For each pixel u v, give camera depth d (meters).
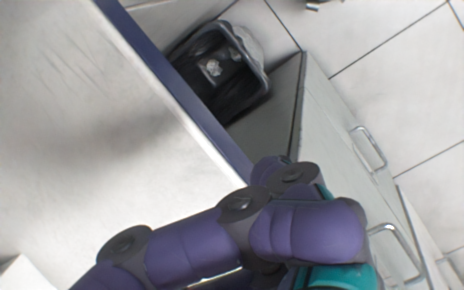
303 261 0.050
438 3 0.889
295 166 0.078
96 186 0.231
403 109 1.040
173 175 0.213
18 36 0.193
